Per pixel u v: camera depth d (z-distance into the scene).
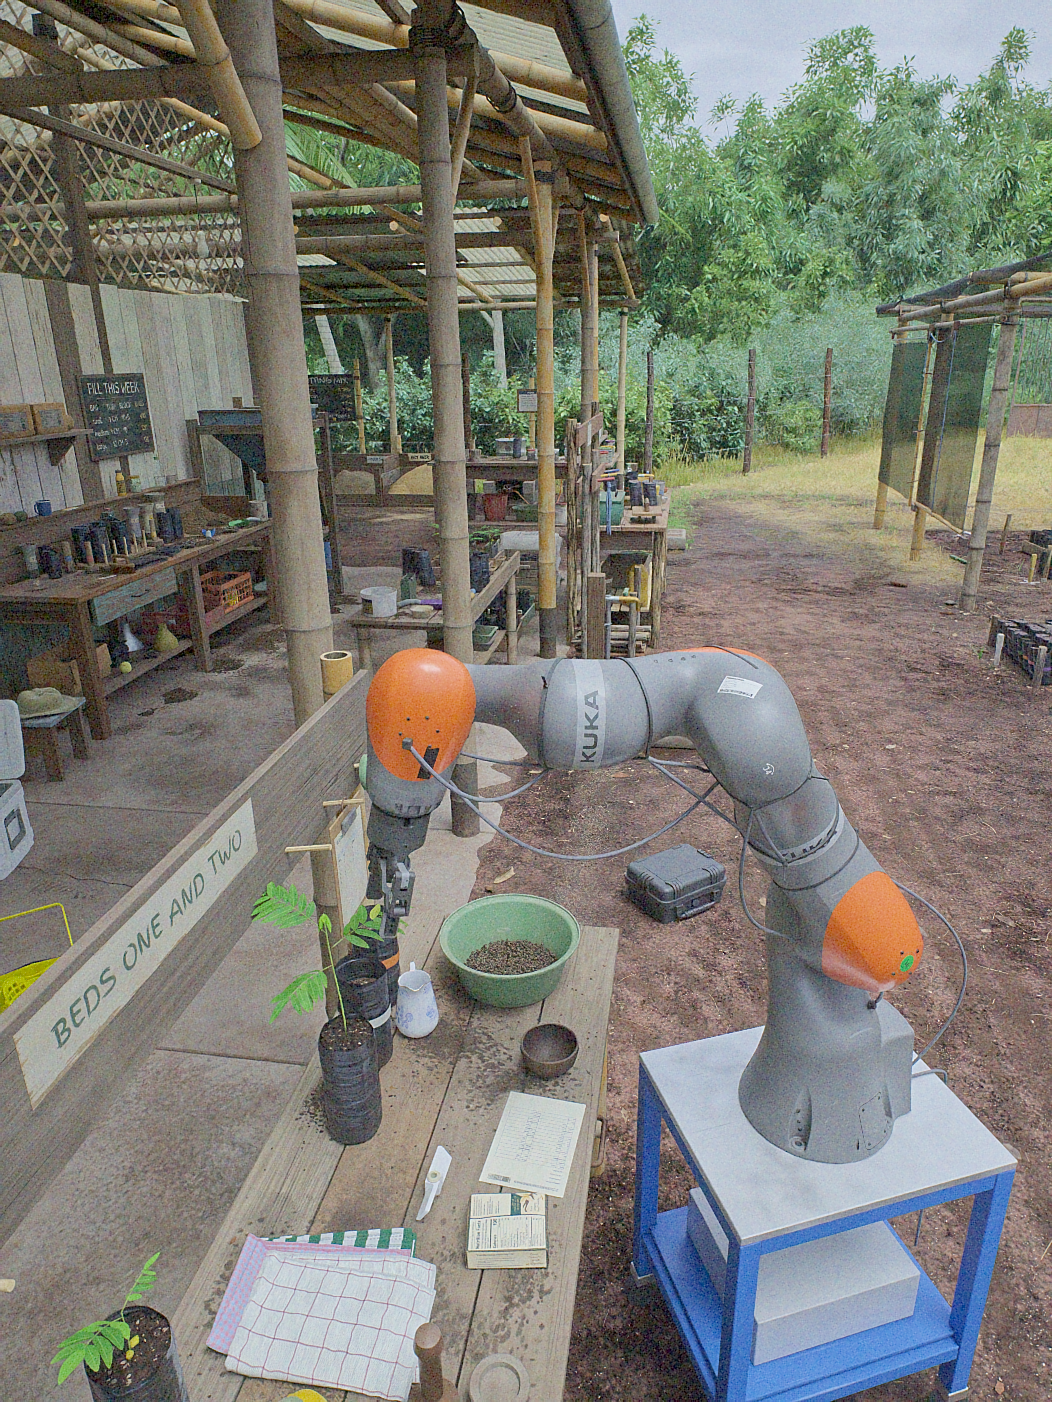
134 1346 0.948
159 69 2.884
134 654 5.230
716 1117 1.464
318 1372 1.072
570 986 1.749
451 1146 1.398
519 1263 1.203
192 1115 2.262
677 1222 1.718
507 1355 1.066
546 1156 1.376
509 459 9.040
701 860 3.106
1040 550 7.997
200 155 7.023
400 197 4.956
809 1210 1.302
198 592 5.357
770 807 1.097
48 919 3.075
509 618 5.391
